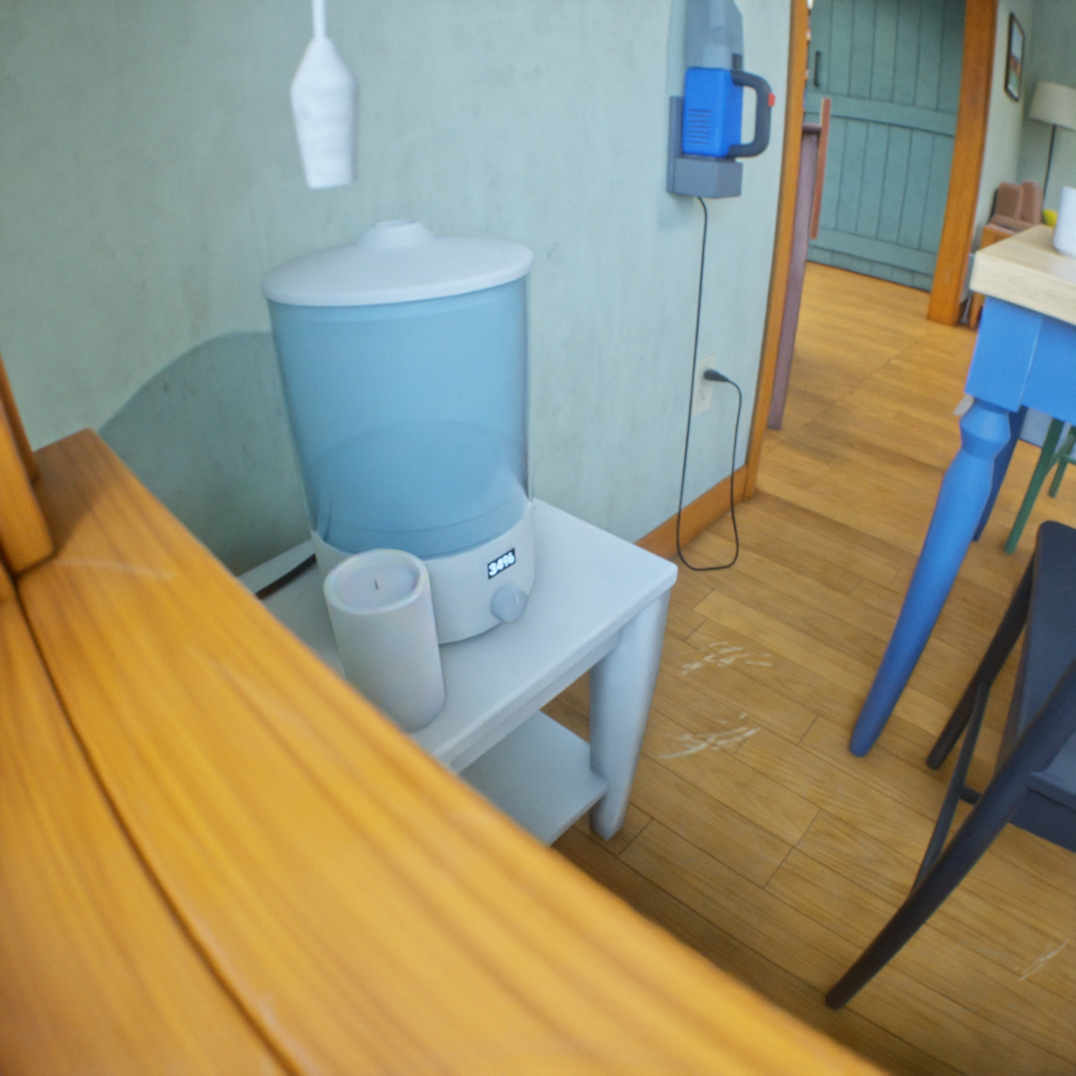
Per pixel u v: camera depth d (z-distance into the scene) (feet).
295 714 0.346
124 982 0.217
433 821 0.295
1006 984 2.098
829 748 3.255
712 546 4.714
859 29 9.884
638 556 2.126
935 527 2.416
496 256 1.412
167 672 0.368
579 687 3.661
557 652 1.785
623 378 3.414
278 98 1.588
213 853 0.274
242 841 0.281
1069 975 2.051
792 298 5.502
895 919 1.837
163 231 1.541
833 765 3.166
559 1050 0.210
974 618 4.022
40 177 1.225
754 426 4.825
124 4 1.142
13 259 1.268
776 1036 0.209
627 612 1.943
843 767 3.150
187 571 0.448
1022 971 2.128
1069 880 2.434
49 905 0.239
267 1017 0.215
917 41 9.286
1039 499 5.298
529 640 1.823
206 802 0.297
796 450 5.922
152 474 1.819
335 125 0.363
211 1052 0.199
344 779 0.313
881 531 4.862
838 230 12.464
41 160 1.206
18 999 0.199
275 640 0.393
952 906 2.453
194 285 1.680
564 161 2.492
